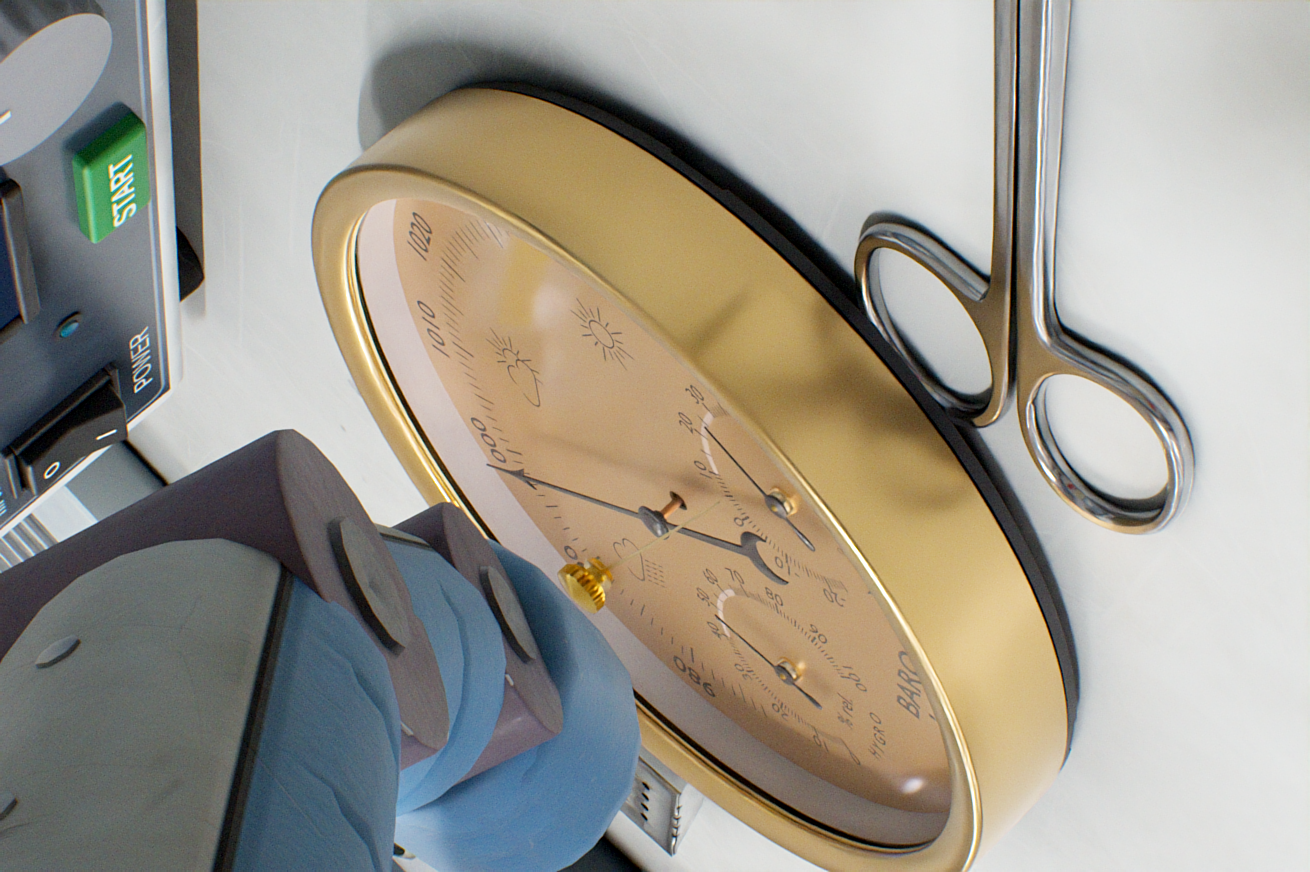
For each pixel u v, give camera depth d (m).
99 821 0.086
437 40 0.344
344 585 0.118
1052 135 0.248
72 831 0.085
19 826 0.087
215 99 0.422
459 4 0.332
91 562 0.117
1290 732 0.296
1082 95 0.245
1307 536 0.266
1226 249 0.244
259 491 0.116
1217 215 0.242
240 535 0.115
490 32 0.330
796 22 0.275
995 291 0.275
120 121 0.385
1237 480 0.270
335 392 0.476
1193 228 0.246
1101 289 0.265
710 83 0.297
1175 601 0.296
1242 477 0.268
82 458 0.480
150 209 0.420
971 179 0.270
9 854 0.085
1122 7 0.232
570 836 0.170
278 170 0.421
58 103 0.327
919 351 0.303
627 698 0.173
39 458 0.448
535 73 0.329
